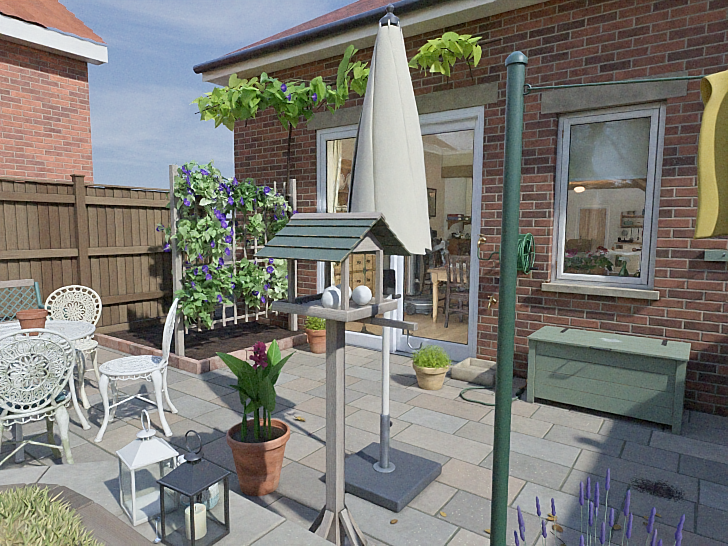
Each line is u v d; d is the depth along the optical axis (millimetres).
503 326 1210
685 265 3518
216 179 4546
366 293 1704
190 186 4255
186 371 4428
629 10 3594
